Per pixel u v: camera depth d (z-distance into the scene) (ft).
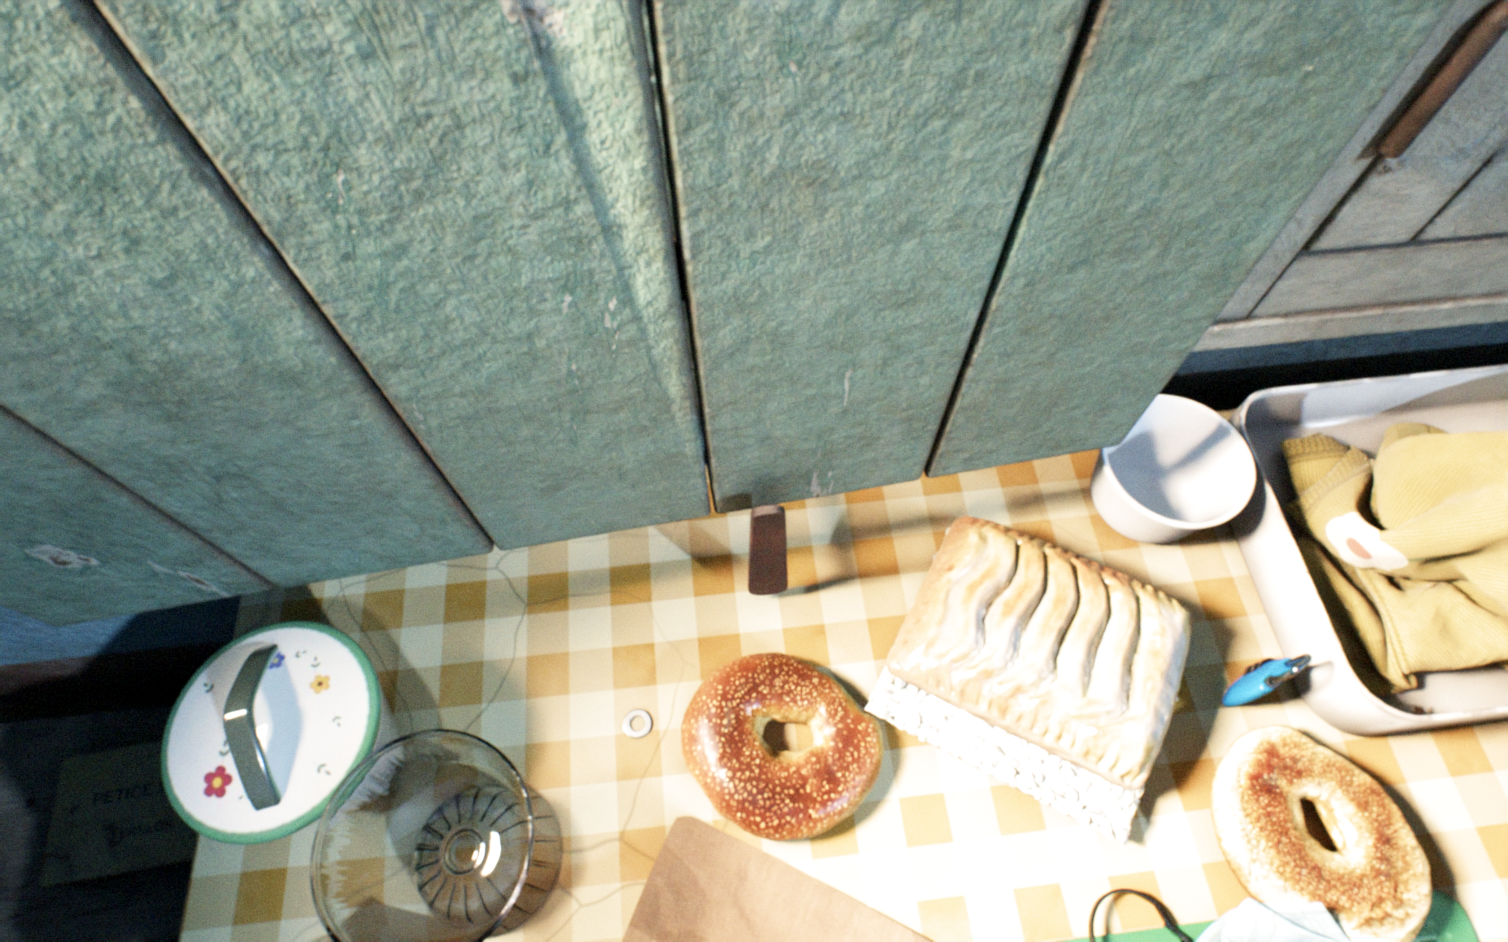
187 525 1.114
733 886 1.381
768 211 0.801
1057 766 1.409
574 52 0.620
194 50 0.566
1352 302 1.466
